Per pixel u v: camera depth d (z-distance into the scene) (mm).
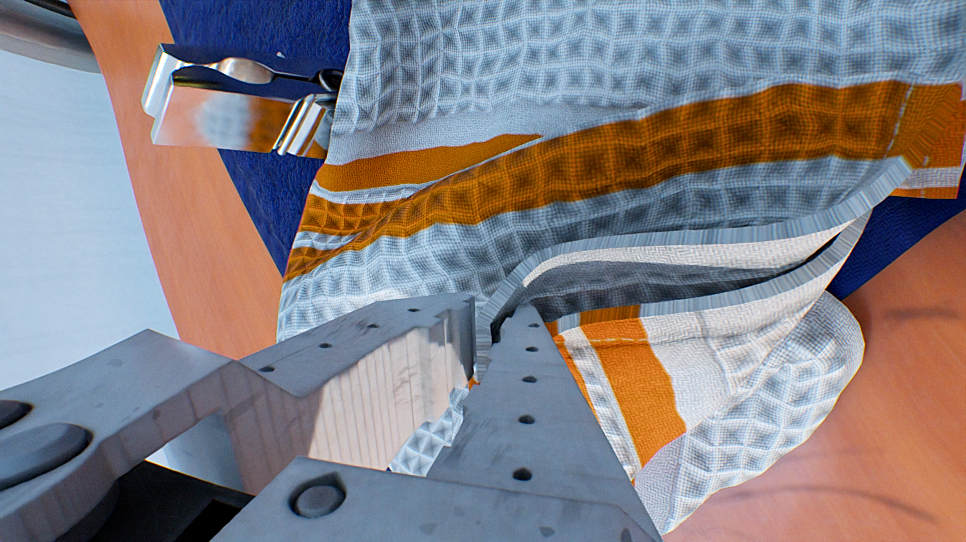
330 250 151
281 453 60
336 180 148
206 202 267
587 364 99
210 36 242
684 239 80
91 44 384
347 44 181
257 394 55
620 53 121
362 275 119
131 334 322
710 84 110
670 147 92
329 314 126
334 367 71
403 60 135
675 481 119
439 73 143
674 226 102
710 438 115
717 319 82
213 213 263
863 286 103
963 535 97
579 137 95
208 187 264
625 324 88
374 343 79
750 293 79
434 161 151
